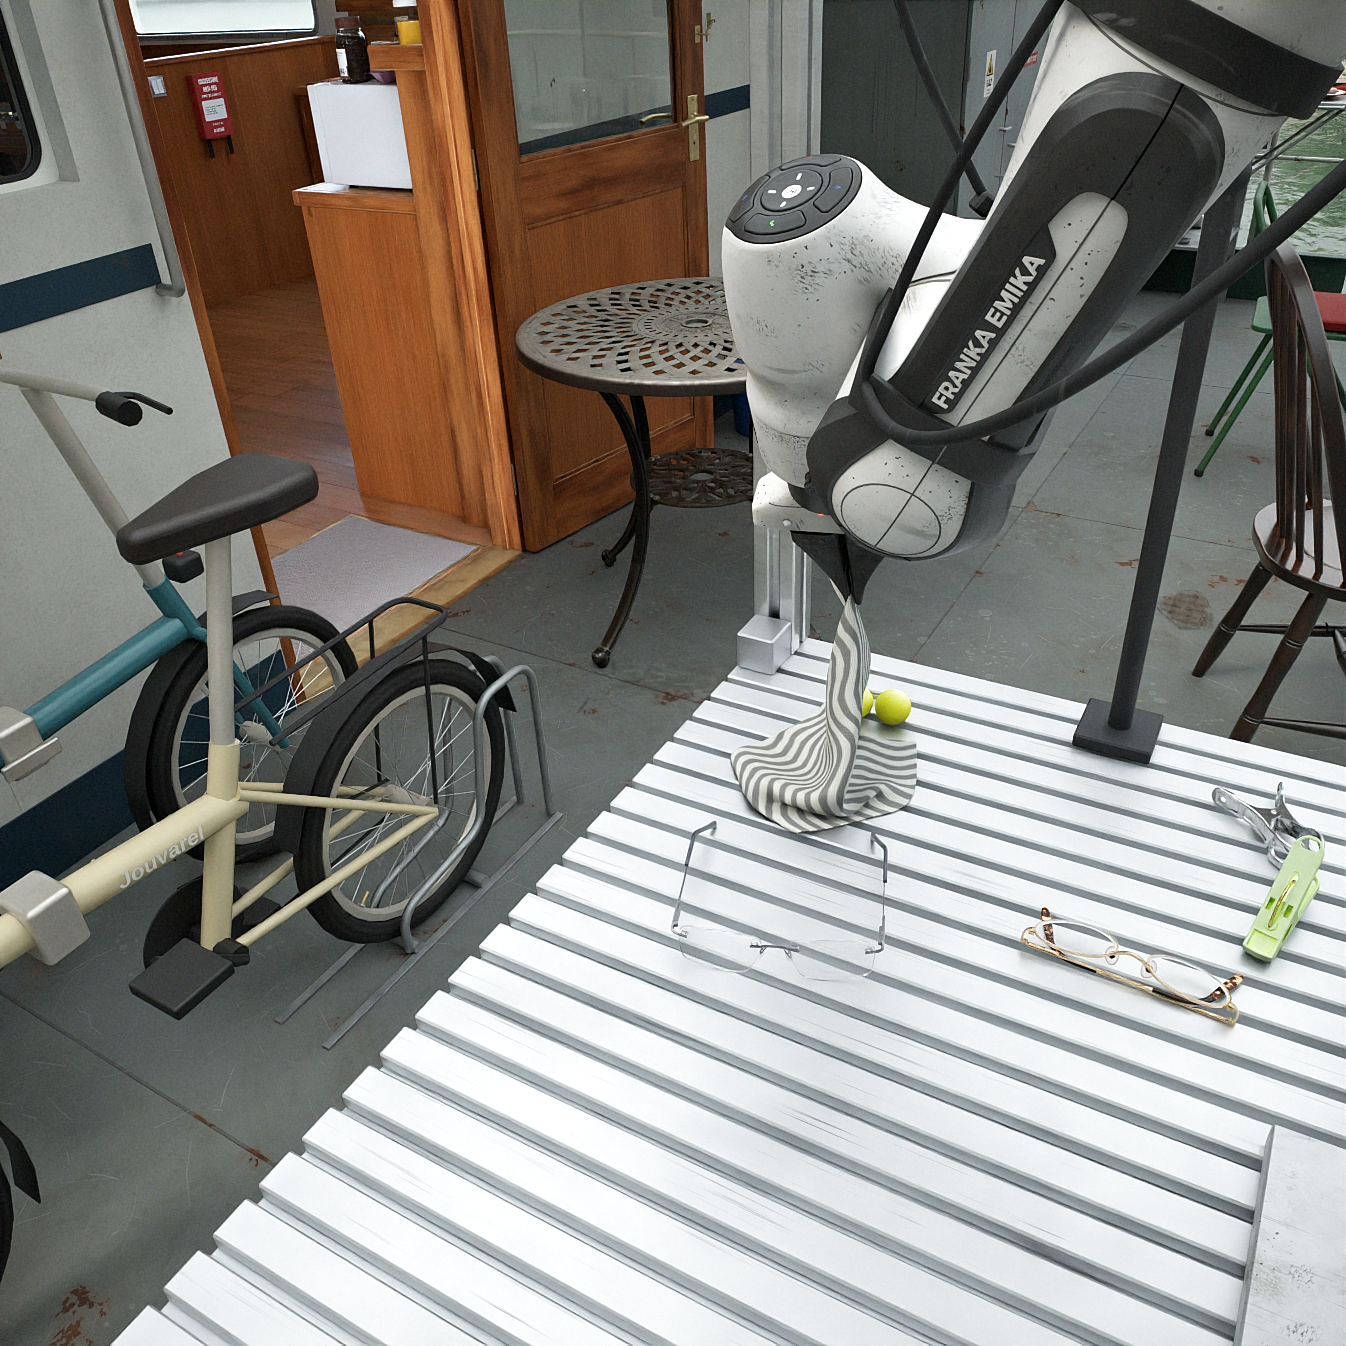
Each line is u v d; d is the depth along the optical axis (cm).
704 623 283.6
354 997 187.6
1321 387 176.7
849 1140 63.6
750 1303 56.2
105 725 217.5
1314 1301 53.1
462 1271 58.2
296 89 568.8
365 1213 61.1
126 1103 171.8
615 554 306.2
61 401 194.2
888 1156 62.6
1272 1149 59.9
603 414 322.6
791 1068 67.8
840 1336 54.6
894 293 46.3
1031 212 40.6
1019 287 42.7
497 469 308.6
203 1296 57.6
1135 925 76.0
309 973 192.4
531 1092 67.2
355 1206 61.5
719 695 101.1
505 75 259.3
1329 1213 56.7
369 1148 64.5
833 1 380.7
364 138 298.3
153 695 185.2
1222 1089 65.1
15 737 162.5
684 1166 62.7
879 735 95.1
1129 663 88.9
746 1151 63.3
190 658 189.7
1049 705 97.6
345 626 289.8
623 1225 59.9
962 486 51.0
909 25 52.5
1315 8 35.1
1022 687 253.9
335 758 170.1
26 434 190.3
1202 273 73.0
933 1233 58.7
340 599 302.0
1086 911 77.3
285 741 204.9
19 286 182.9
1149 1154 61.9
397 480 349.6
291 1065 176.6
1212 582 289.3
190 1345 55.5
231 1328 56.1
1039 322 43.6
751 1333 54.9
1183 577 292.1
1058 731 94.4
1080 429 378.5
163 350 208.7
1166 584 289.5
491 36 253.0
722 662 268.2
